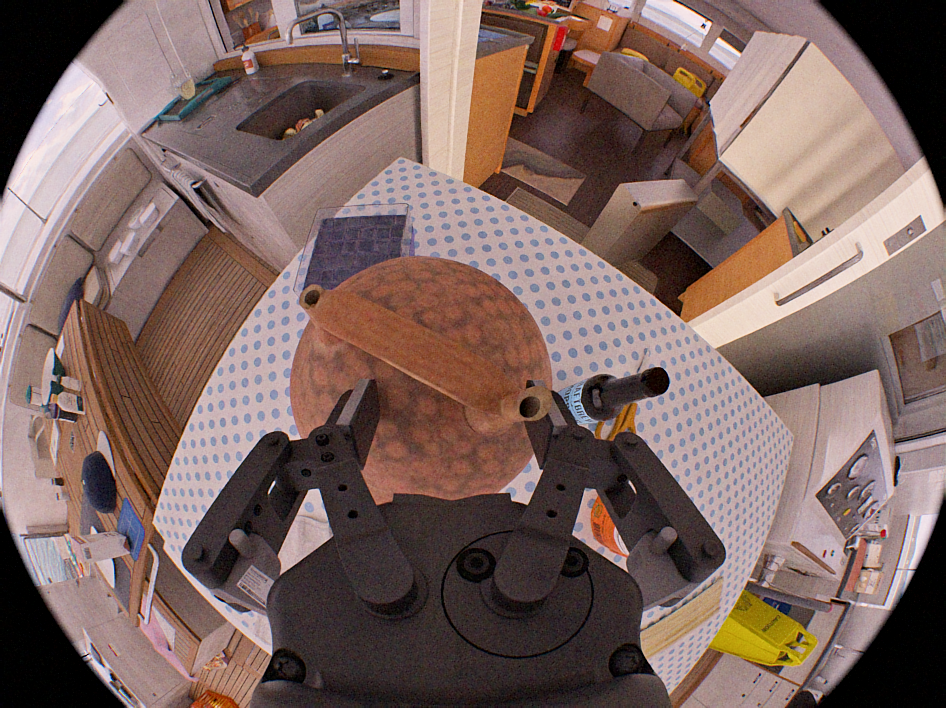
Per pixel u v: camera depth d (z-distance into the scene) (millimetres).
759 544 382
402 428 138
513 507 69
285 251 777
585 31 1817
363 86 552
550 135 1851
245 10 575
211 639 524
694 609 334
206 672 545
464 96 689
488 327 159
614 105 1689
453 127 776
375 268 181
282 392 407
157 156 748
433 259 191
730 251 1444
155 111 538
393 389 140
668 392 462
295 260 468
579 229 1589
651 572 51
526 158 1722
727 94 799
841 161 305
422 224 506
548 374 184
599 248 1253
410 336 117
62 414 283
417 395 140
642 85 1350
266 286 1335
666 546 53
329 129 498
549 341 466
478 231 511
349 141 580
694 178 1631
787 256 644
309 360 154
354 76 571
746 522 399
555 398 125
